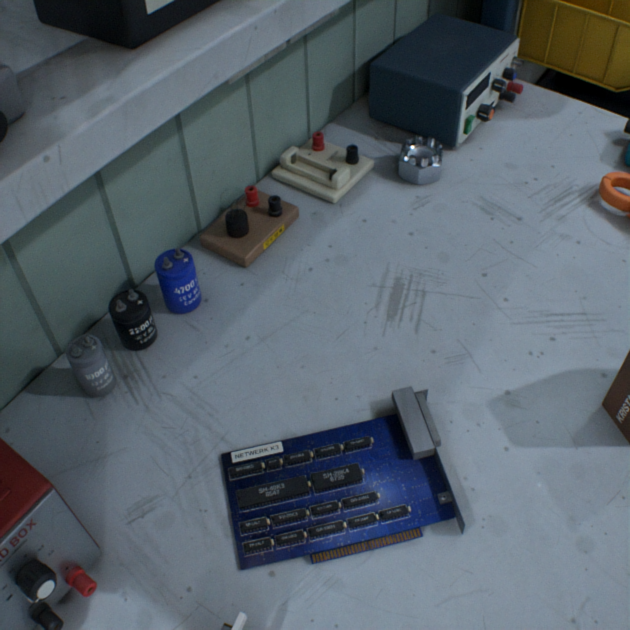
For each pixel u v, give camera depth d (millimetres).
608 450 507
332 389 555
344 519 476
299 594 447
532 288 619
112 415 546
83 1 244
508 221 680
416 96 736
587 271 631
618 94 1176
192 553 468
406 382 557
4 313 517
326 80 765
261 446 519
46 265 534
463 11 997
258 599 445
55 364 582
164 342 594
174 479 507
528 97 834
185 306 607
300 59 703
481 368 563
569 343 576
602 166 737
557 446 512
